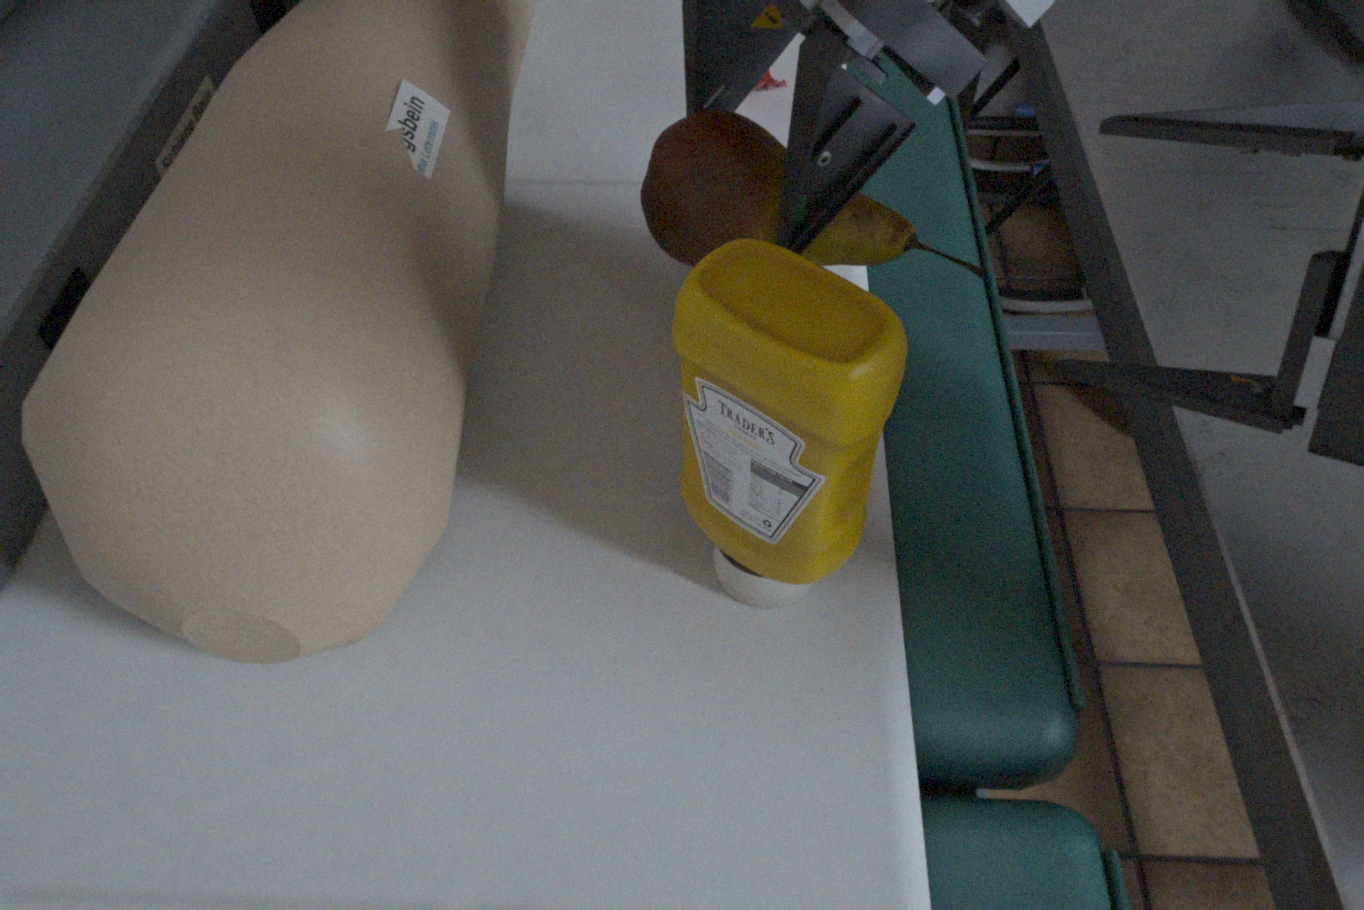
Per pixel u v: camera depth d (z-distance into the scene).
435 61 0.442
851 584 0.407
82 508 0.322
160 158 0.510
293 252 0.336
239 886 0.338
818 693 0.378
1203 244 0.493
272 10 0.626
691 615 0.399
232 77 0.416
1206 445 0.417
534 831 0.348
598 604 0.402
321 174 0.362
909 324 0.498
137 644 0.394
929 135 0.593
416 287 0.362
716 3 0.410
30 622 0.400
